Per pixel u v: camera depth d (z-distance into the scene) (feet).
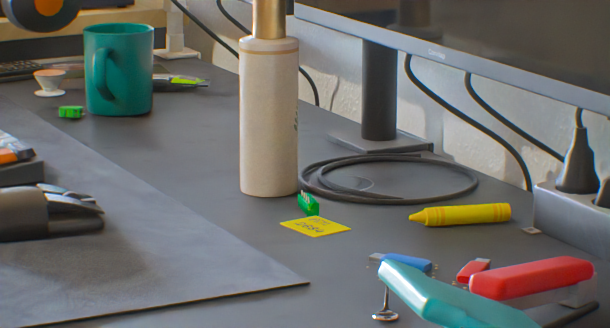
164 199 4.910
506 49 4.288
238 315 3.933
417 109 5.815
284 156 4.957
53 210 4.571
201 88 6.581
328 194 4.966
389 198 4.935
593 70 3.963
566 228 4.521
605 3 3.890
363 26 4.956
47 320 3.847
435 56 4.609
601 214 4.371
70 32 7.165
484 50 4.381
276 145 4.937
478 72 4.423
